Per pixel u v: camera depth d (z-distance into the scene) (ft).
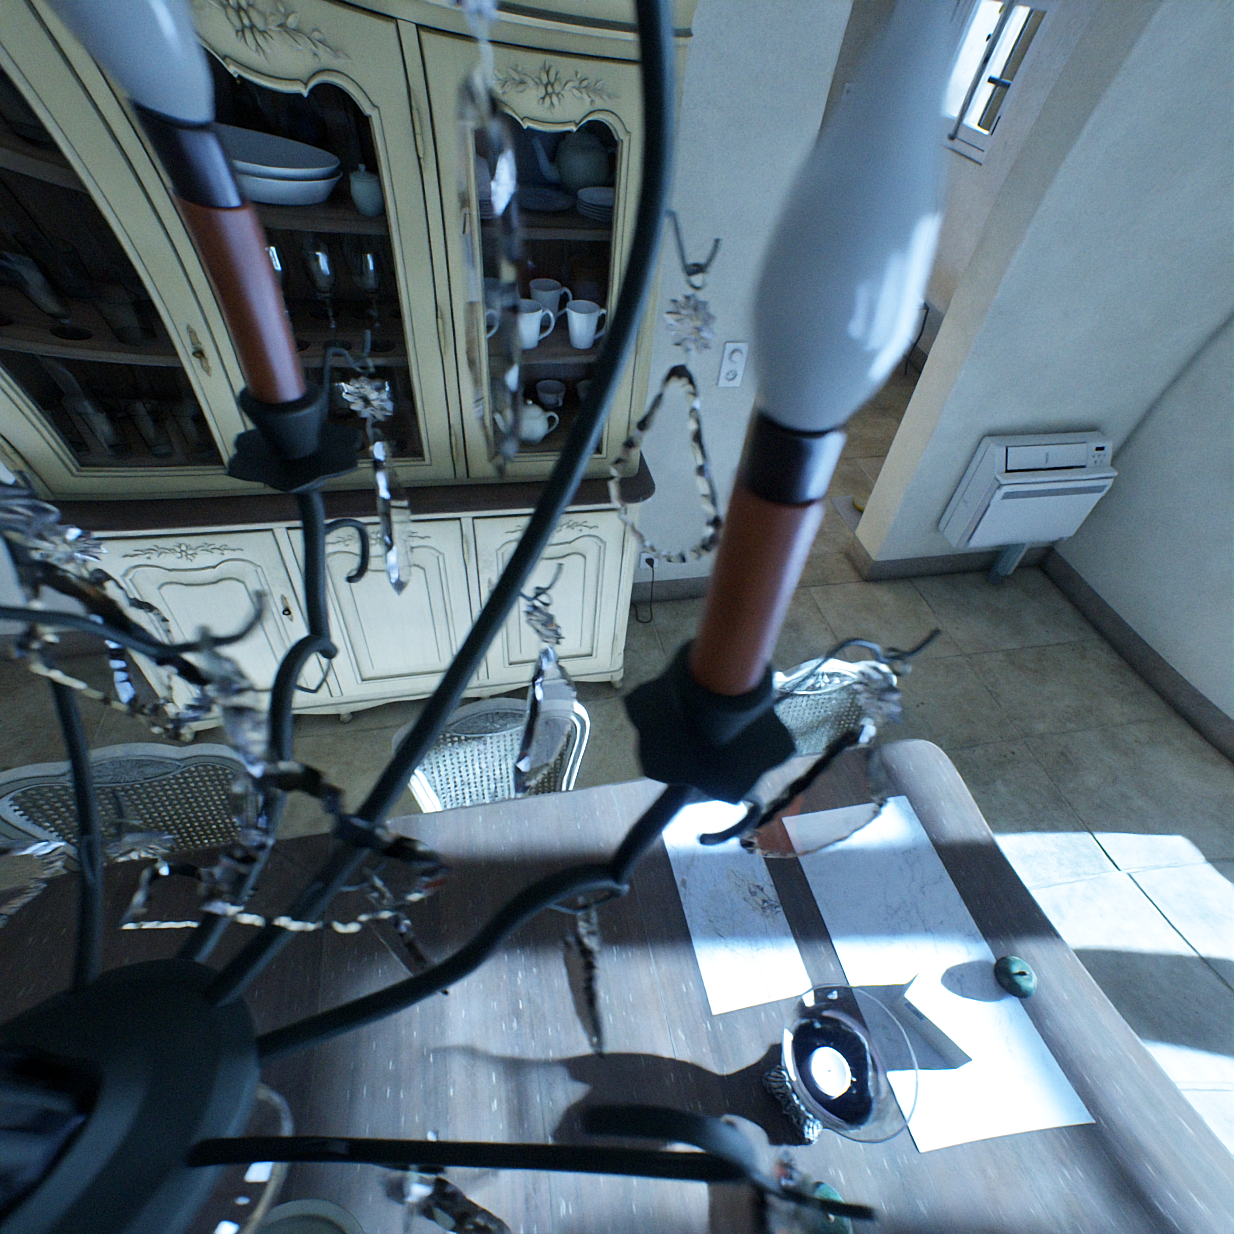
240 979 1.020
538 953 4.436
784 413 0.506
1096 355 8.883
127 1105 0.913
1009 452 9.259
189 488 5.995
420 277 5.203
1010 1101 4.163
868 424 14.594
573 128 4.749
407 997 1.059
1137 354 9.035
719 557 0.633
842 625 10.361
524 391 7.380
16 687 8.302
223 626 6.878
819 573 11.137
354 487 6.374
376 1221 3.566
